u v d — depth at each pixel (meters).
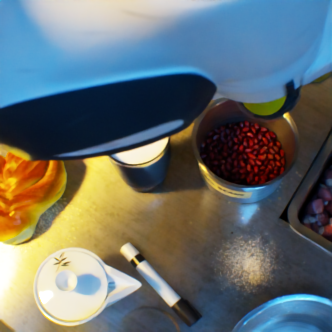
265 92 0.251
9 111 0.179
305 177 0.635
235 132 0.648
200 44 0.152
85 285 0.526
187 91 0.181
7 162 0.614
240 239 0.602
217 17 0.132
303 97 0.686
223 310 0.565
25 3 0.162
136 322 0.565
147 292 0.581
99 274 0.533
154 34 0.146
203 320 0.561
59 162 0.625
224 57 0.166
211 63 0.173
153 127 0.188
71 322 0.514
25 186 0.605
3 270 0.603
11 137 0.189
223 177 0.616
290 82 0.241
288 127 0.597
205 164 0.628
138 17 0.138
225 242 0.602
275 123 0.625
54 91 0.174
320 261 0.581
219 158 0.628
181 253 0.599
